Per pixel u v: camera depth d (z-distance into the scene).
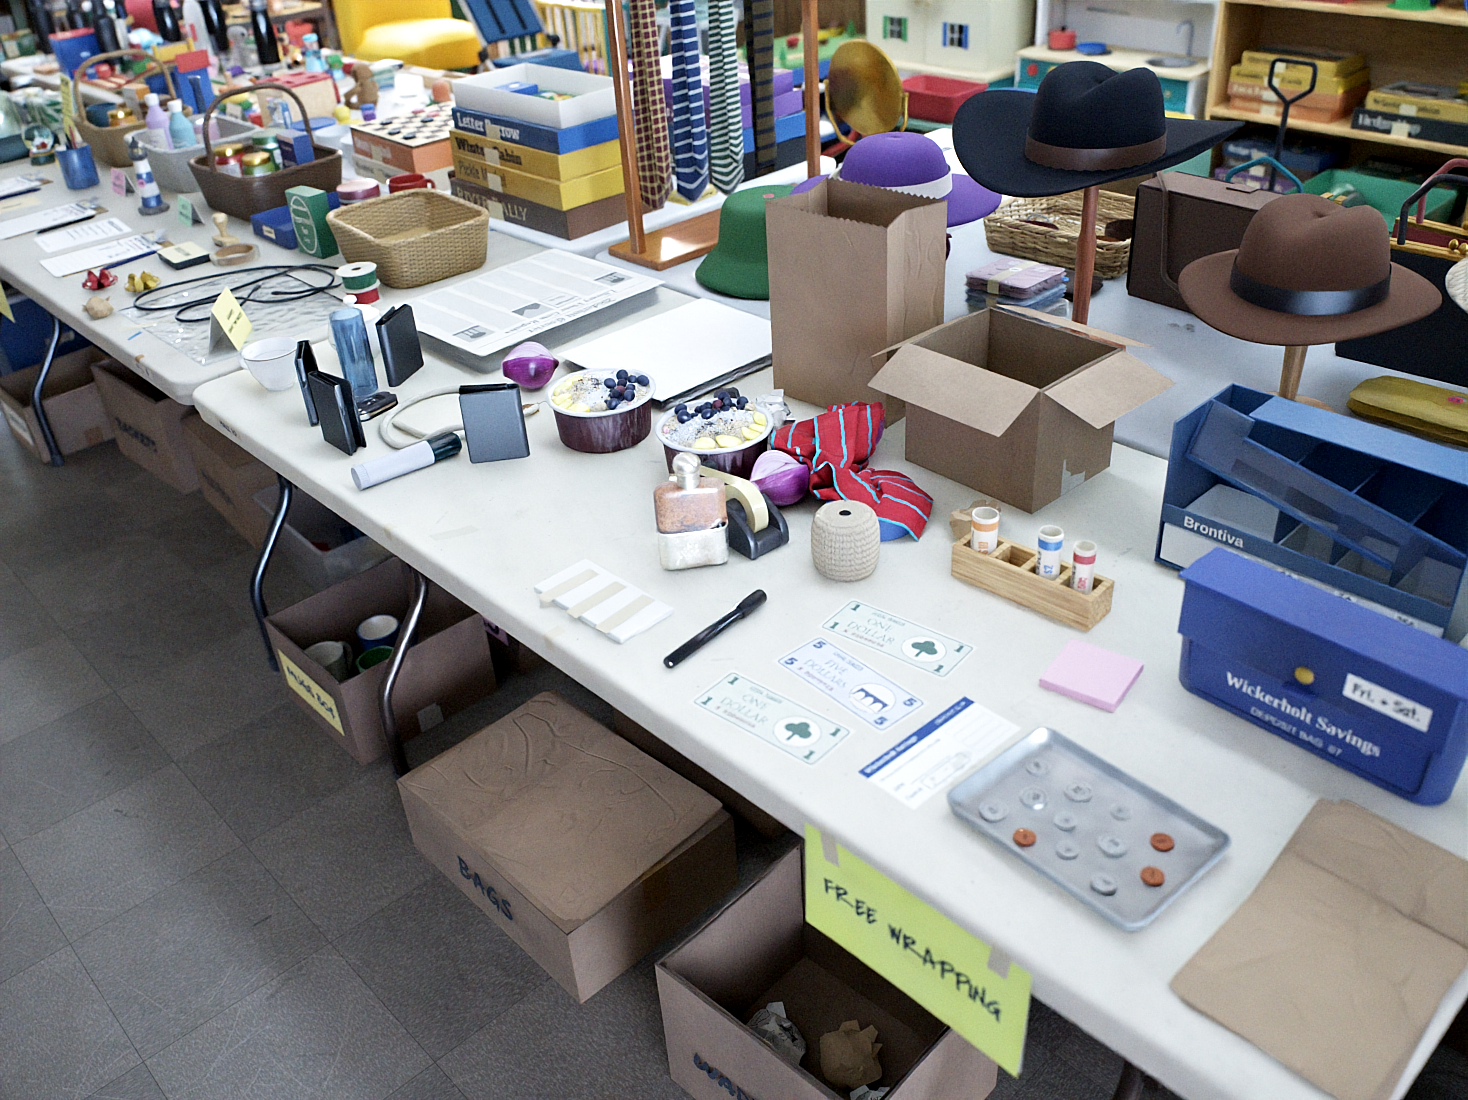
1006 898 0.996
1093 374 1.431
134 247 2.572
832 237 1.596
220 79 4.066
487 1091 1.706
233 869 2.086
